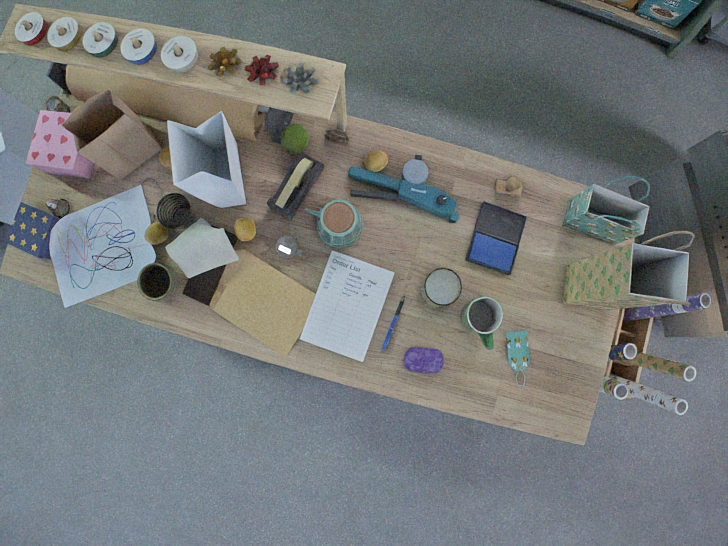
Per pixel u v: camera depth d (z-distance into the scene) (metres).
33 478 2.159
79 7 2.355
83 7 2.355
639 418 2.188
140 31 1.041
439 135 2.293
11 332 2.217
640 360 1.721
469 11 2.348
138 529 2.144
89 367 2.205
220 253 1.282
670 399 1.498
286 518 2.153
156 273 1.322
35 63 2.330
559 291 1.334
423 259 1.341
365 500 2.161
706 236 1.649
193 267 1.287
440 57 2.326
